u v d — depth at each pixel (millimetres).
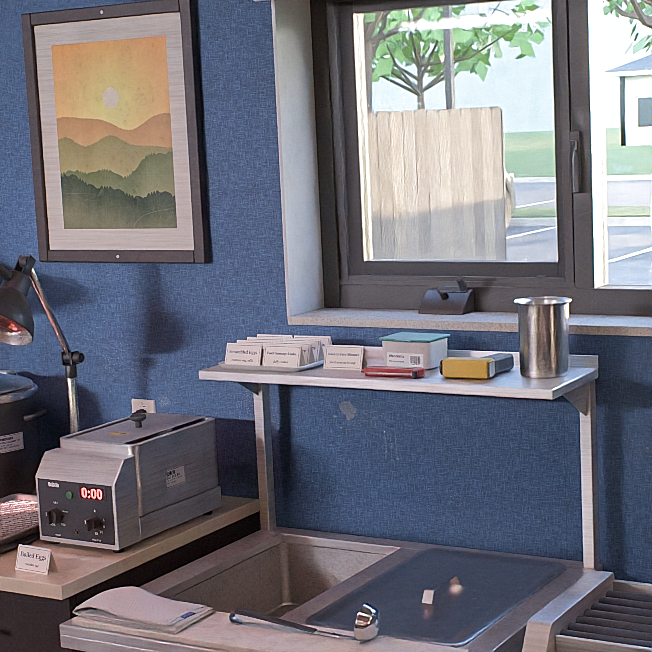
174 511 3196
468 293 3246
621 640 2375
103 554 3054
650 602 2569
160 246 3480
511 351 3075
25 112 3647
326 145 3402
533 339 2852
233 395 3448
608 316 3092
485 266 3279
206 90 3368
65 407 3715
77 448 3152
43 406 3752
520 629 2642
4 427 3463
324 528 3372
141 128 3460
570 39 3073
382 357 3187
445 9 3206
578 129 3091
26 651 2962
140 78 3441
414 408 3210
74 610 2787
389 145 3325
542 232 3173
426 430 3202
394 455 3252
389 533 3286
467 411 3146
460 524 3192
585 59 3063
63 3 3540
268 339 3211
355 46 3371
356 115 3356
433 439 3197
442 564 3038
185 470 3223
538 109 3134
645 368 2933
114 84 3482
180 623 2685
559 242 3156
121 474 3035
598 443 3005
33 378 3755
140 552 3067
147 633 2686
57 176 3608
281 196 3305
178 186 3430
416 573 2986
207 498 3299
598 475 3015
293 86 3321
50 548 3117
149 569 3100
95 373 3650
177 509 3205
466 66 3201
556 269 3195
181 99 3392
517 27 3129
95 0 3491
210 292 3441
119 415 3630
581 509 3045
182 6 3340
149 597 2801
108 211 3543
